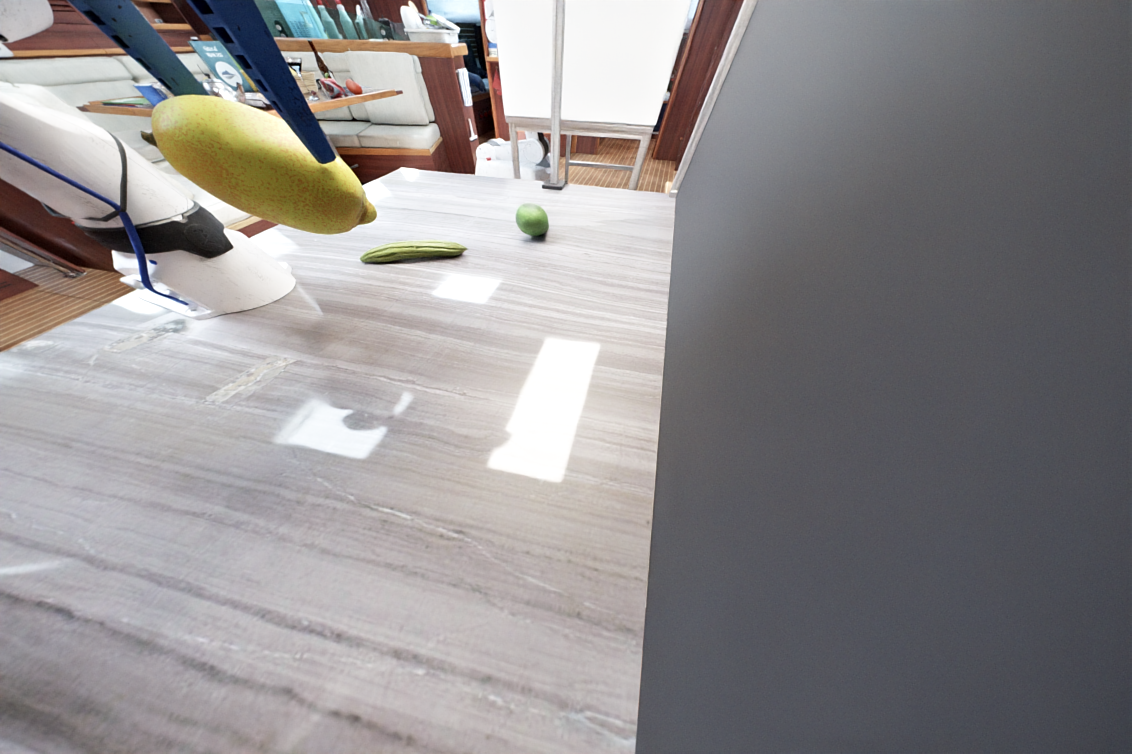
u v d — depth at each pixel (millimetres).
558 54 548
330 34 2041
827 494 99
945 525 68
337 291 455
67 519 242
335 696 181
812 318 132
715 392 204
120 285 1550
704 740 121
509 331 404
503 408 322
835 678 81
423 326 407
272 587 216
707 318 263
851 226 125
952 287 81
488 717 177
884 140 121
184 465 273
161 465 272
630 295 466
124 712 175
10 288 1459
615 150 3553
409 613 208
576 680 188
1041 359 61
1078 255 60
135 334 384
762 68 326
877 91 134
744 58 433
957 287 80
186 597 211
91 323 396
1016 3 87
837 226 133
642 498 263
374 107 2219
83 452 279
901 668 68
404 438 296
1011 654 54
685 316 335
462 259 527
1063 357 58
